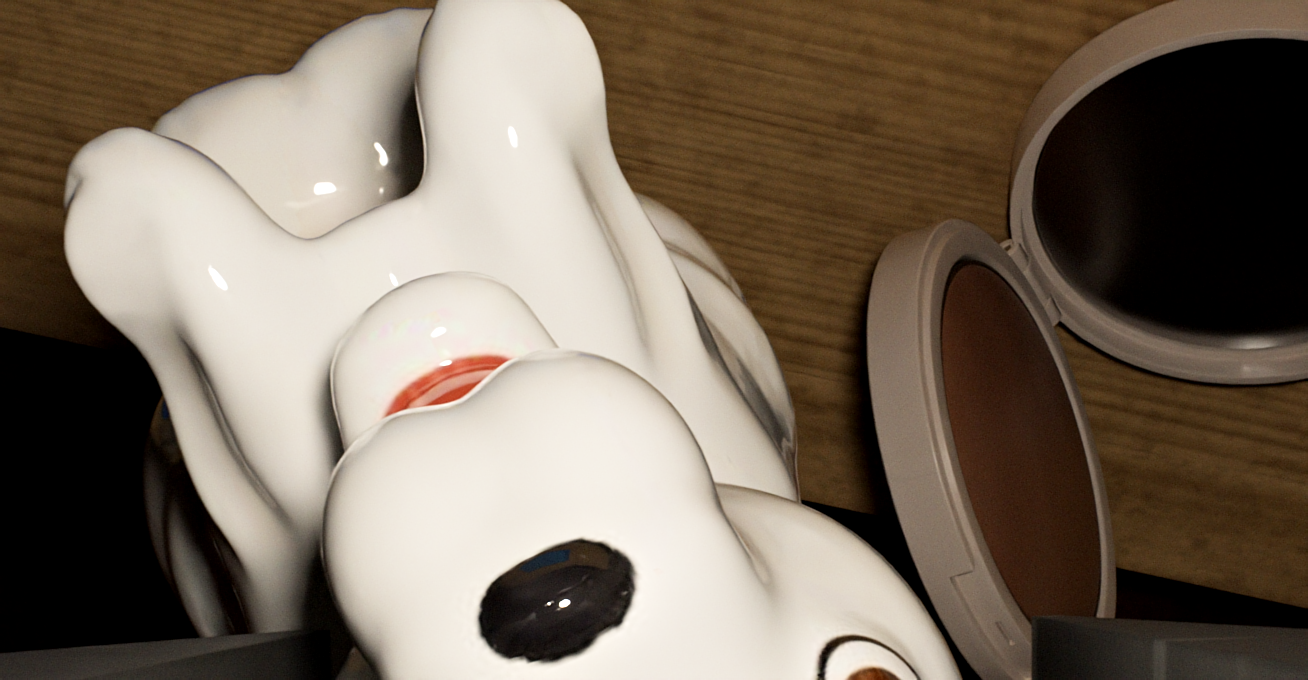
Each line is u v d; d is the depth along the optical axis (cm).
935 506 37.0
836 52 40.9
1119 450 45.8
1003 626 37.8
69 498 50.6
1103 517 42.1
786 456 18.3
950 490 37.0
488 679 12.4
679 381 16.2
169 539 18.5
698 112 41.9
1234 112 40.1
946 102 41.3
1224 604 54.3
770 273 43.9
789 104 41.6
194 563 18.3
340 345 14.5
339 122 19.2
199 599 18.4
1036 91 41.0
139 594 49.5
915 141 41.8
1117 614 53.6
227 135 19.1
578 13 40.8
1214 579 47.6
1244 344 43.2
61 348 53.0
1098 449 45.8
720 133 42.1
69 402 52.1
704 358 16.5
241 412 15.4
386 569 12.7
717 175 42.7
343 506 13.0
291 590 16.0
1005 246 41.8
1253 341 43.1
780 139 42.1
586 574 12.3
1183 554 47.3
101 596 49.3
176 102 42.8
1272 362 43.2
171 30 41.8
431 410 13.3
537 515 12.6
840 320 44.4
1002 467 38.2
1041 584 38.6
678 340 16.3
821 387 45.5
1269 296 42.4
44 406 51.9
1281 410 44.8
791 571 13.6
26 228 44.9
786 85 41.4
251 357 15.2
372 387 14.3
